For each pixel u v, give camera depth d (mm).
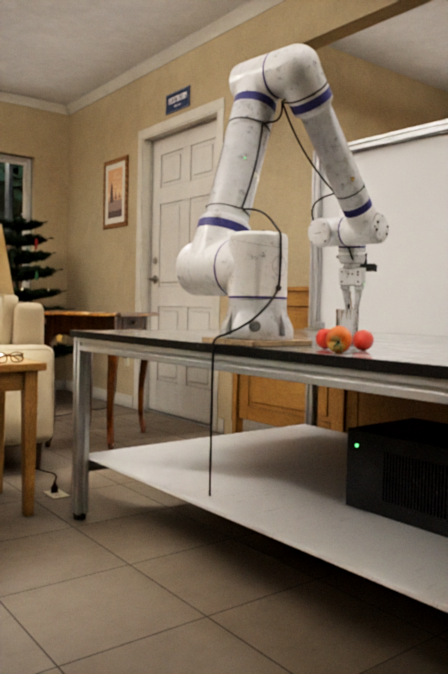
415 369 1218
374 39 4257
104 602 1724
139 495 2707
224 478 2122
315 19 3420
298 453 2516
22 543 2134
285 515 1756
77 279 5780
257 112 1884
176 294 4645
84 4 3854
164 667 1420
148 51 4548
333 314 3091
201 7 3860
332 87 4428
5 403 2920
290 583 1872
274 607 1719
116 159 5145
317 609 1713
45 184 5792
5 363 2310
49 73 5027
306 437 2835
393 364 1257
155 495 2713
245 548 2137
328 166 1989
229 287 1727
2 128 5537
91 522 2357
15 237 4777
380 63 4668
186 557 2049
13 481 2873
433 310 2664
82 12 3961
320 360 1408
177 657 1462
